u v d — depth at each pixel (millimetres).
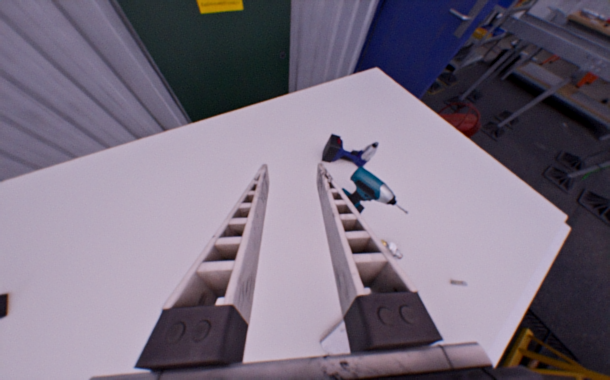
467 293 552
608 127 2646
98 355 396
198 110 1057
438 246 615
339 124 854
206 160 670
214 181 633
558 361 984
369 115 913
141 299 452
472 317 522
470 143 900
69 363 385
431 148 849
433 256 596
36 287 439
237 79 1040
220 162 673
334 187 103
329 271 535
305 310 481
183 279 57
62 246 486
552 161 2153
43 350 390
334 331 453
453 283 552
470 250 622
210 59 885
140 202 567
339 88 997
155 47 741
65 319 418
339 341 445
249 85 1112
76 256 479
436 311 518
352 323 58
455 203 711
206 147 699
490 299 552
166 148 675
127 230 524
